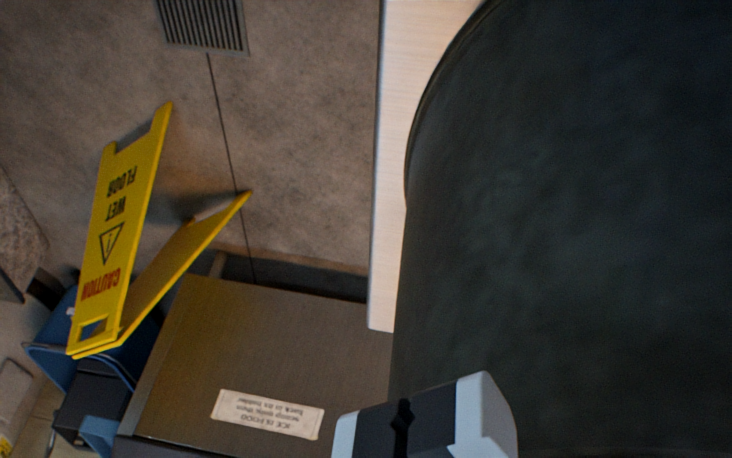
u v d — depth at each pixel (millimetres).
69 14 1357
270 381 1681
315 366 1694
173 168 1688
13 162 1826
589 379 208
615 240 221
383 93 382
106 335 1399
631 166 228
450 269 279
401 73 367
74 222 2009
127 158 1559
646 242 215
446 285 279
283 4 1222
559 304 225
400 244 493
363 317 1753
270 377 1686
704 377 192
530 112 269
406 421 122
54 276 2332
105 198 1586
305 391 1663
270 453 1592
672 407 193
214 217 1690
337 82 1342
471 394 110
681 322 200
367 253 1796
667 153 224
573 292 223
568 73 261
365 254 1802
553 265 232
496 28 309
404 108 387
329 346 1718
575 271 226
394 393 307
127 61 1426
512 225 253
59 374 2299
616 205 226
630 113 237
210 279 1836
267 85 1391
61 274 2307
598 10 263
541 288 232
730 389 189
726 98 222
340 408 1636
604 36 257
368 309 581
